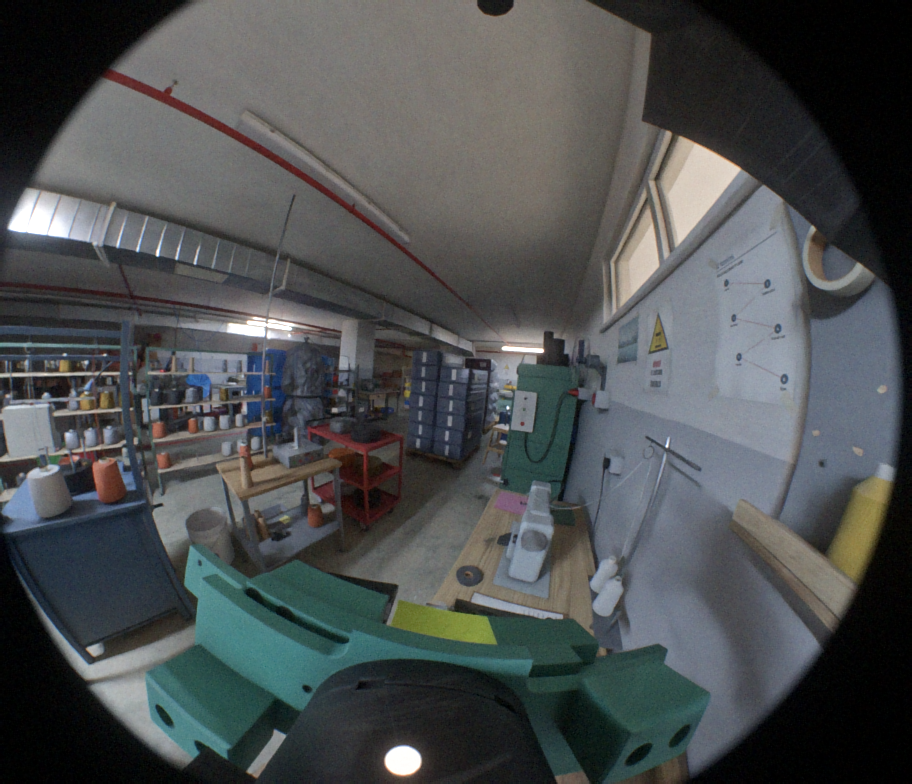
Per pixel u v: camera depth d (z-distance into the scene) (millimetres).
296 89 424
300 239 1739
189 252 1136
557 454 1884
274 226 1462
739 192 137
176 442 2400
